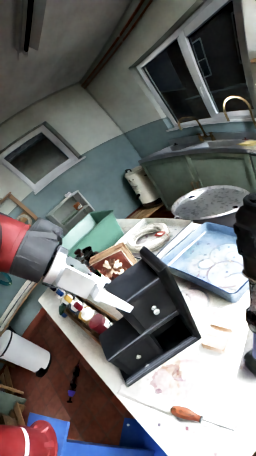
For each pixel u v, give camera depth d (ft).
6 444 1.476
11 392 7.277
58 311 2.814
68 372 6.475
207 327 1.567
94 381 5.765
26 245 0.673
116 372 1.892
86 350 2.195
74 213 5.714
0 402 6.589
